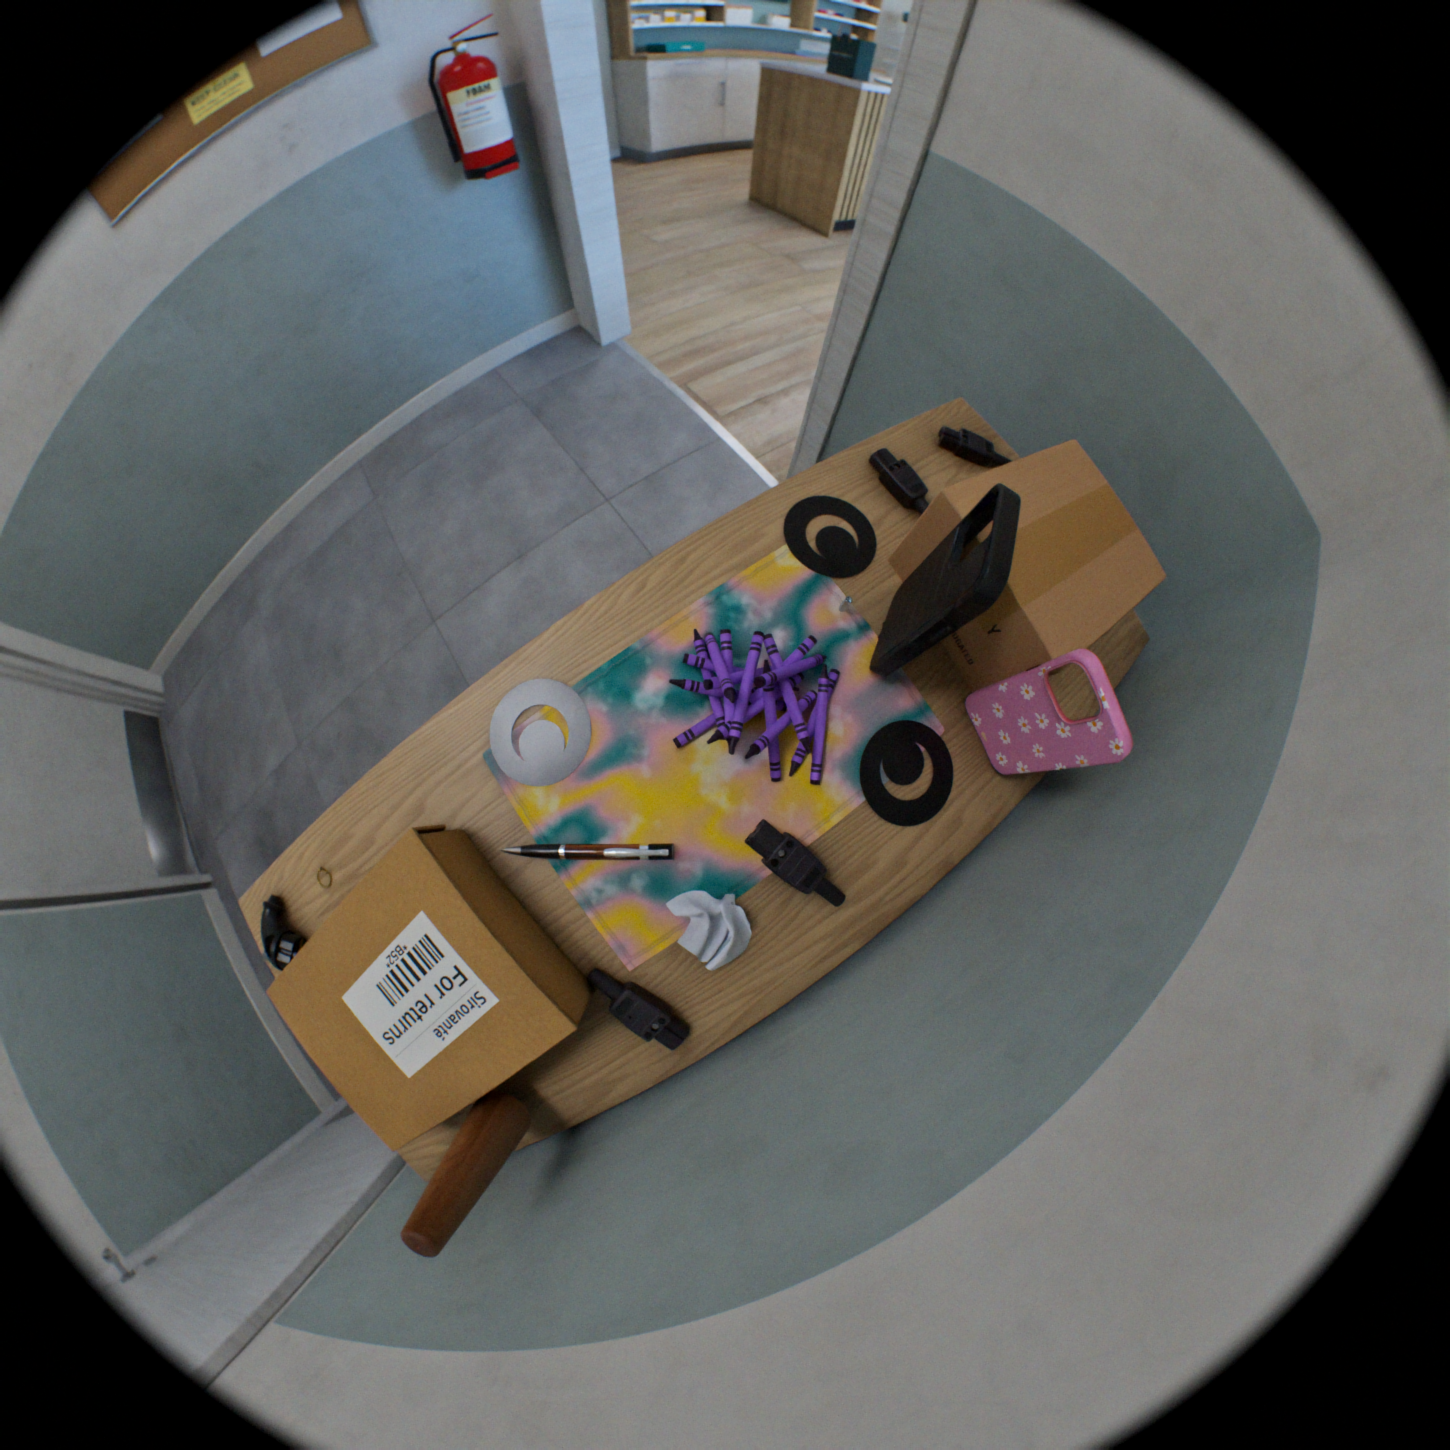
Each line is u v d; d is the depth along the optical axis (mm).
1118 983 144
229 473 886
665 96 1113
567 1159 283
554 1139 326
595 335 1297
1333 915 60
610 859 336
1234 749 178
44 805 454
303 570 1201
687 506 1226
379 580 1193
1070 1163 89
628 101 1168
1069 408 388
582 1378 71
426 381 1187
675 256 1424
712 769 355
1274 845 111
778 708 353
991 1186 104
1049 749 279
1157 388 266
